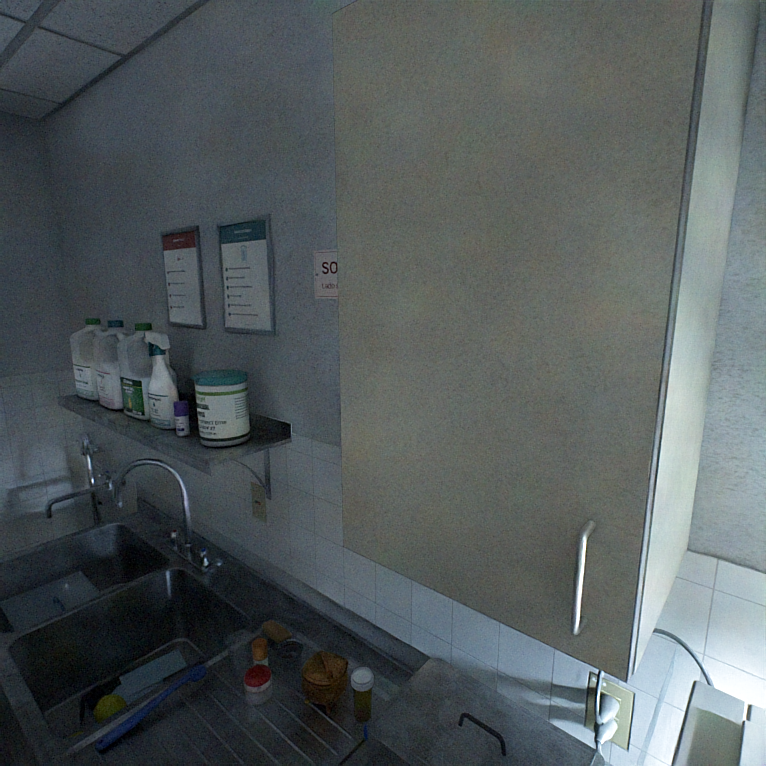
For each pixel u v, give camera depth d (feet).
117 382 5.058
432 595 3.387
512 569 1.703
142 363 4.756
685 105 1.180
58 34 4.533
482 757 2.422
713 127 1.388
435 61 1.597
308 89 3.443
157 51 4.658
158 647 5.275
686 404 1.674
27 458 7.224
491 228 1.558
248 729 3.380
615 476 1.424
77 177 6.397
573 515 1.526
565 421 1.496
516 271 1.526
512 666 3.038
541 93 1.395
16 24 4.345
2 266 6.724
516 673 3.026
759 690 2.180
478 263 1.607
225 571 5.242
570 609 1.582
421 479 1.913
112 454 7.078
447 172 1.631
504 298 1.566
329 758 3.170
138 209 5.410
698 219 1.390
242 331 4.392
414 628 3.554
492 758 2.417
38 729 3.358
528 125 1.432
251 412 4.494
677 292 1.308
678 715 2.427
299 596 4.498
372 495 2.109
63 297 7.331
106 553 6.290
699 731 1.820
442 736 2.536
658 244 1.262
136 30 4.447
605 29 1.266
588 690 2.743
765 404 2.022
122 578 6.428
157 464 5.239
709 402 2.150
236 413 3.892
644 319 1.310
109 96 5.450
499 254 1.554
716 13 1.213
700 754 1.730
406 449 1.940
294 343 3.980
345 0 3.113
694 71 1.159
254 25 3.709
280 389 4.201
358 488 2.161
